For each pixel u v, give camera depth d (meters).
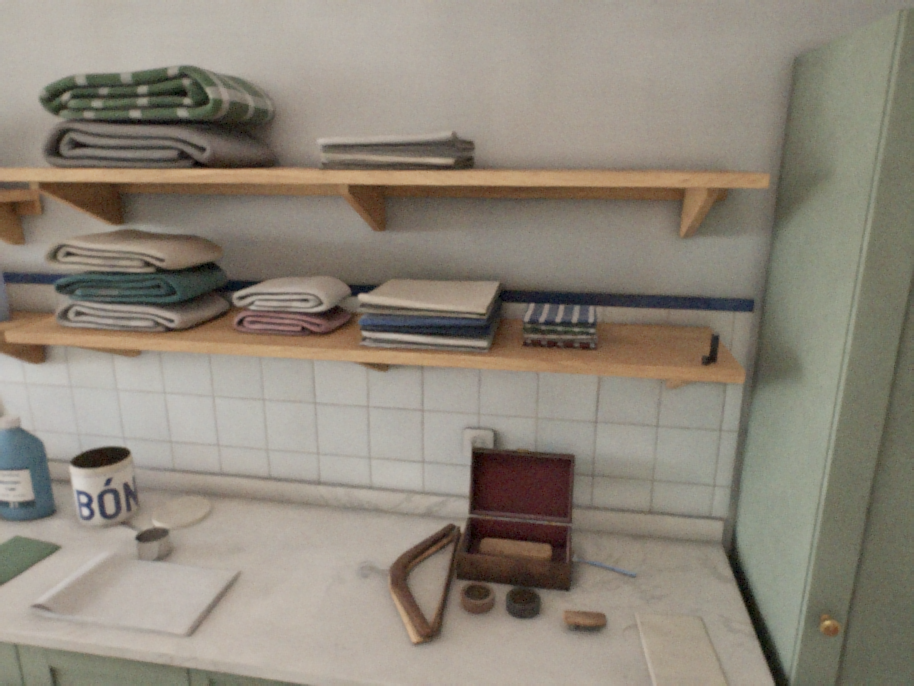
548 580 1.501
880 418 1.080
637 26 1.438
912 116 0.961
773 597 1.364
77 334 1.490
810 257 1.250
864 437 1.093
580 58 1.475
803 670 1.223
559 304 1.617
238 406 1.853
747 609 1.542
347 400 1.789
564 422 1.698
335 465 1.849
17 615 1.417
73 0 1.639
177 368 1.855
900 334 1.042
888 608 1.172
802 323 1.275
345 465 1.843
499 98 1.526
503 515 1.673
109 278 1.491
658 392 1.635
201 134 1.348
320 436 1.833
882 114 0.984
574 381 1.665
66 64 1.686
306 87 1.596
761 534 1.465
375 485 1.843
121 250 1.468
